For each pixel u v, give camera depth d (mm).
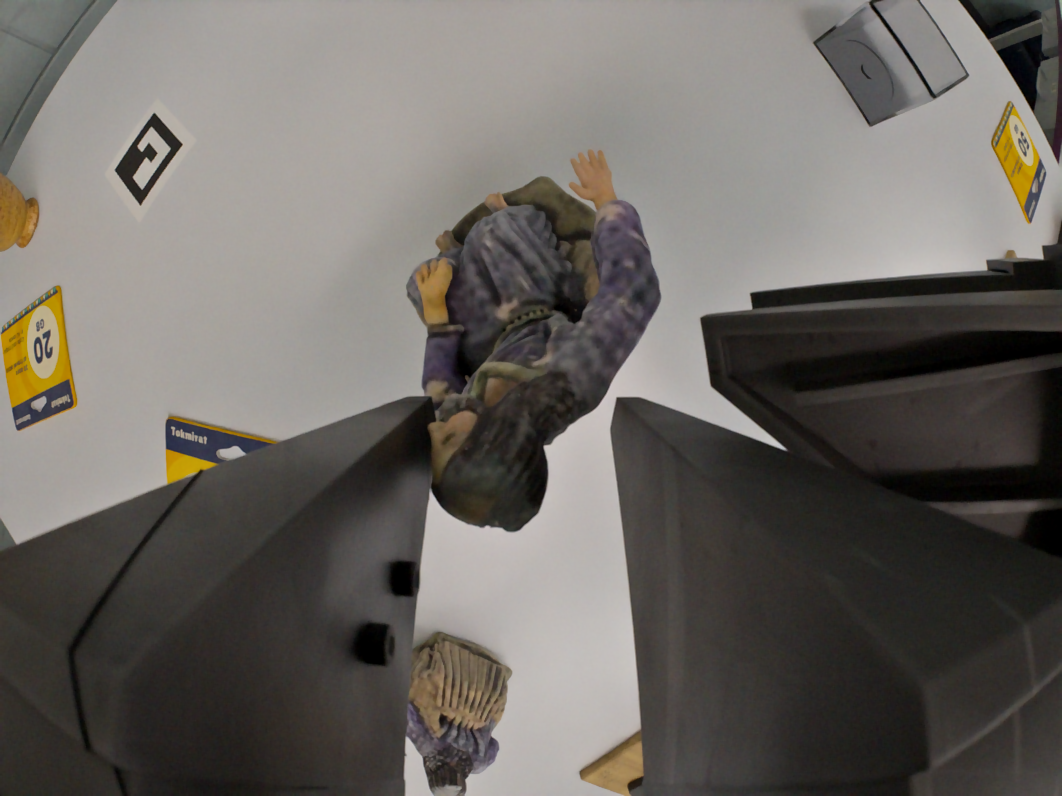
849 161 268
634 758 317
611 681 314
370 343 270
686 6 247
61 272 244
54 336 247
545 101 255
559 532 293
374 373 273
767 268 276
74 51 235
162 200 246
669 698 54
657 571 66
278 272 260
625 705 319
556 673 310
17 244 227
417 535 85
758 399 71
